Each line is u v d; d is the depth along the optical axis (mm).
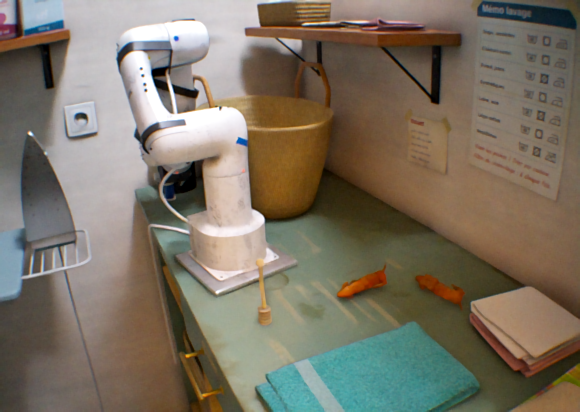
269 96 1297
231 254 836
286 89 1417
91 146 1228
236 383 613
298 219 1084
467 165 874
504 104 754
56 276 1303
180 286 842
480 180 850
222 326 730
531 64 679
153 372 1562
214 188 814
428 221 1020
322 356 622
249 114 1321
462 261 880
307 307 770
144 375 1551
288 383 579
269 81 1385
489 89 777
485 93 788
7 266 963
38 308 1308
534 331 618
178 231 1046
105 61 1165
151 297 1464
